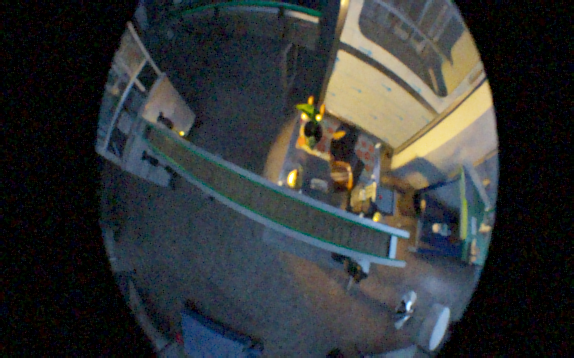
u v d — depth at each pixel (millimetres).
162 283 871
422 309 930
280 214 437
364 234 432
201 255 1064
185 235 1095
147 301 704
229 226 1179
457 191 903
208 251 1086
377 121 1185
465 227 491
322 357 843
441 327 376
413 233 1246
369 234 432
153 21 1413
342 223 440
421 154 970
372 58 762
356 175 696
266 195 451
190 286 947
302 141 743
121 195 1027
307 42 889
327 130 775
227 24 919
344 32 707
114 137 513
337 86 1106
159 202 1144
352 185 674
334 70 991
